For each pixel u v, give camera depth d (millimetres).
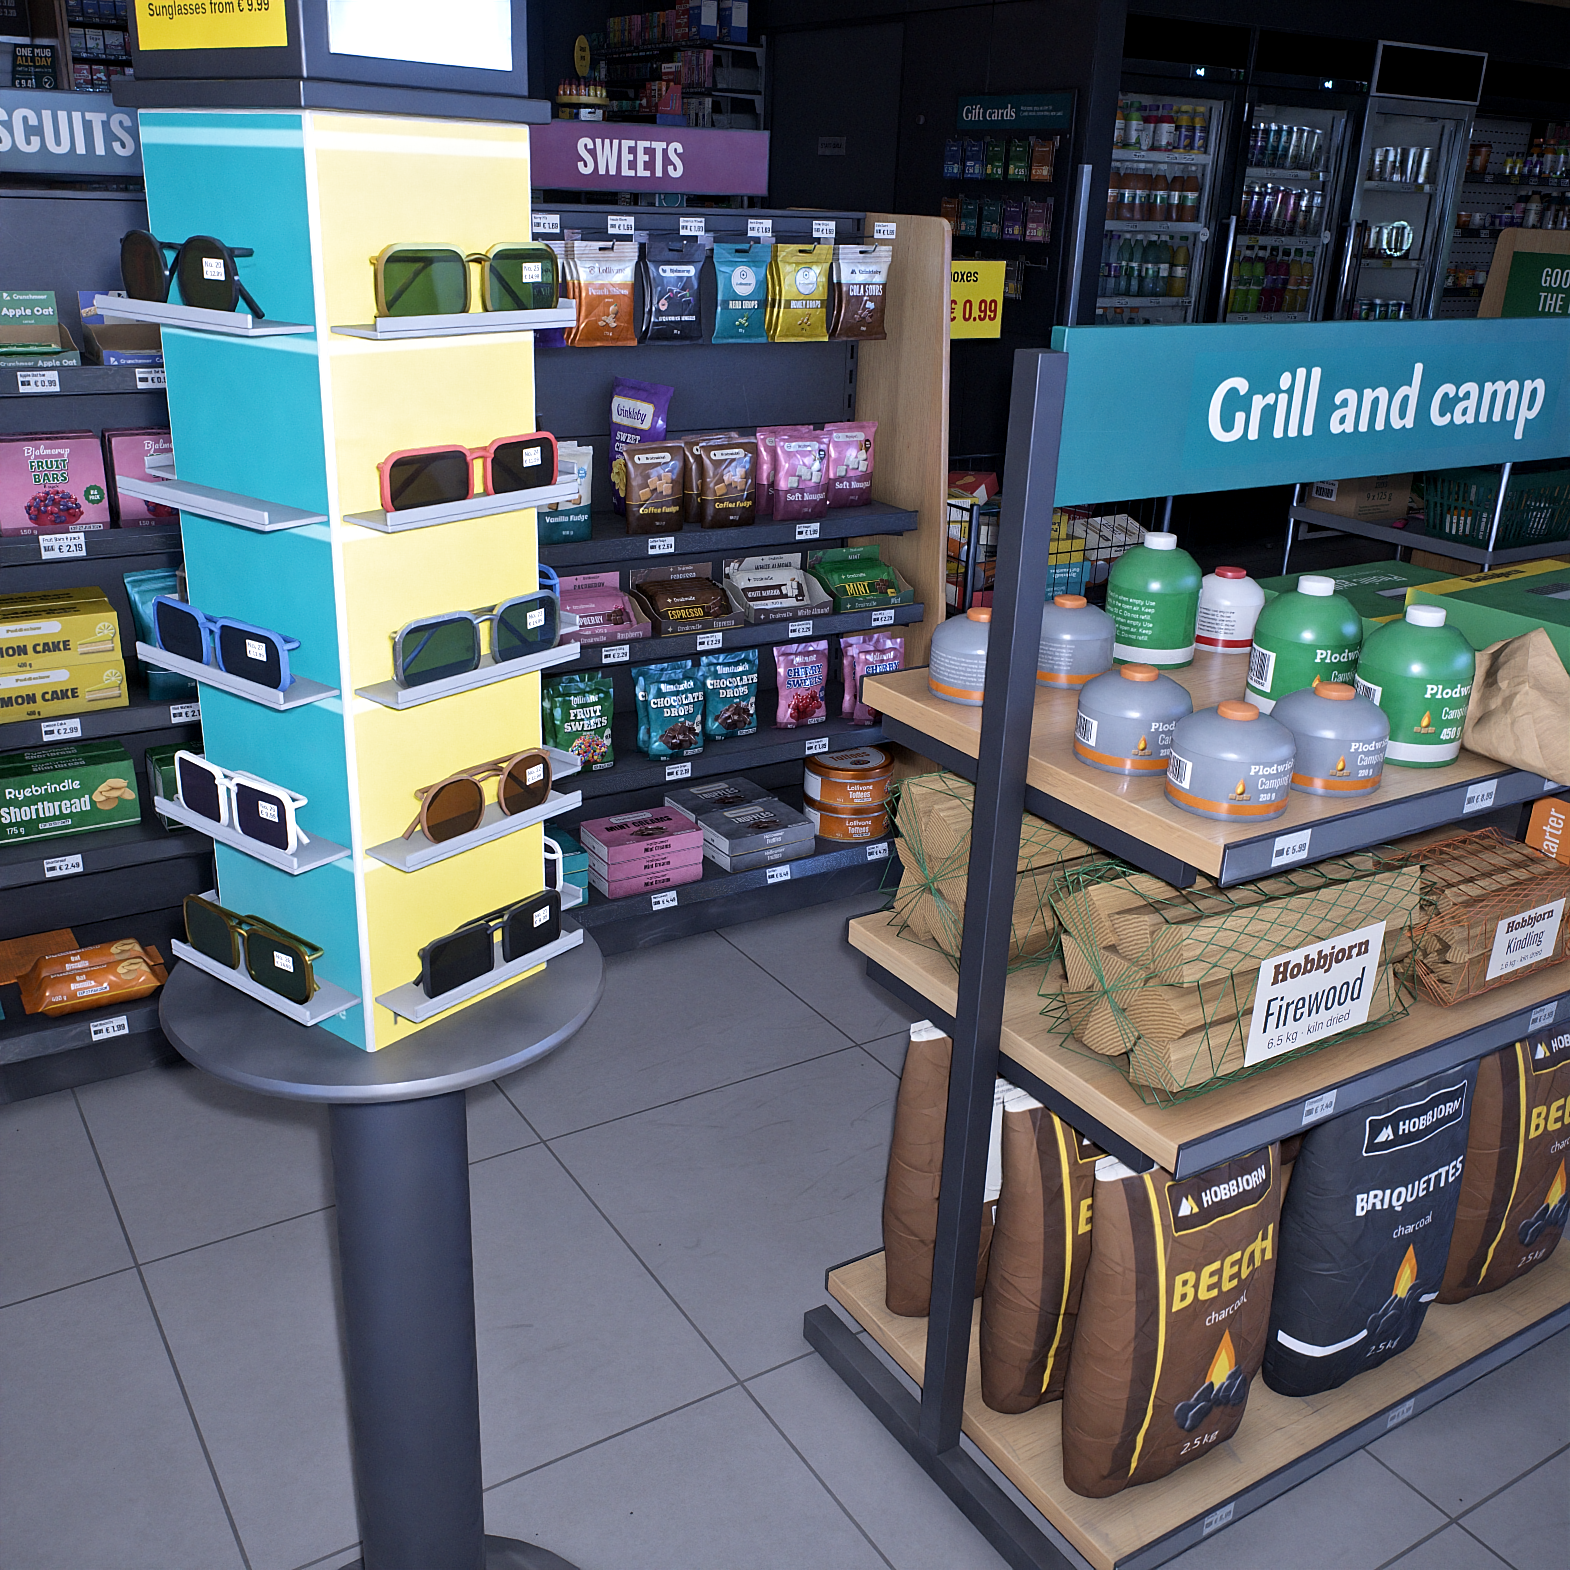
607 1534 1725
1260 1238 1664
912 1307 1932
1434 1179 1788
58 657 2309
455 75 962
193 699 2410
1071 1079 1532
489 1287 2099
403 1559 1381
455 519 992
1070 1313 1741
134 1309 2034
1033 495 1397
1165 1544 1642
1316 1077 1541
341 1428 1856
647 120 5668
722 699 3024
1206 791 1363
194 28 929
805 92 6643
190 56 939
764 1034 2747
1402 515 4850
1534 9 7385
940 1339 1748
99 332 2397
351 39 896
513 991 1204
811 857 3113
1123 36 5229
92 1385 1906
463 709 1101
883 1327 1924
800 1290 2116
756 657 3052
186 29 934
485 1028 1151
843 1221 2260
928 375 3035
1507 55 7388
